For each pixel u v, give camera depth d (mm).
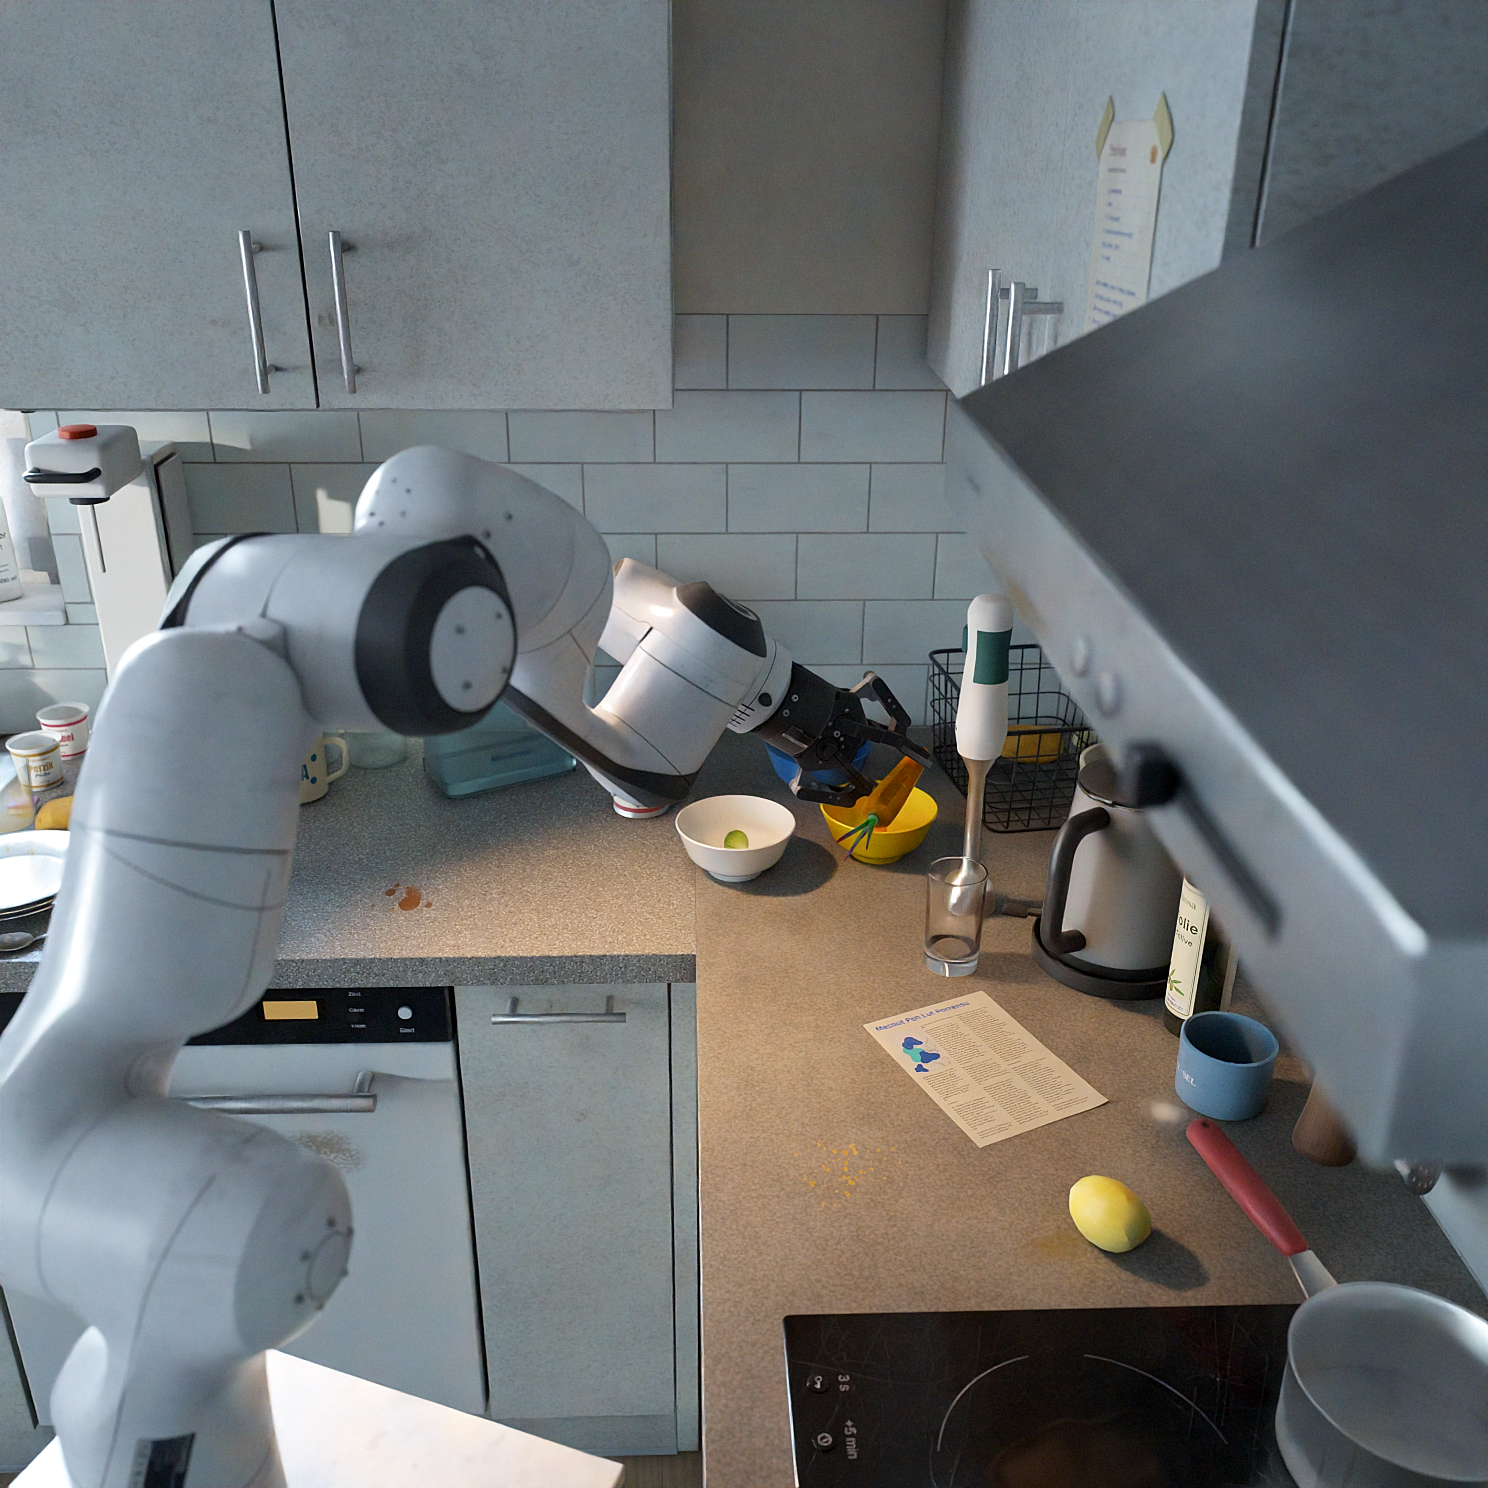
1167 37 912
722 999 1529
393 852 1816
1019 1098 1382
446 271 1576
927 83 1819
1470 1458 1011
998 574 719
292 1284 695
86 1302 706
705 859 1720
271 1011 1663
